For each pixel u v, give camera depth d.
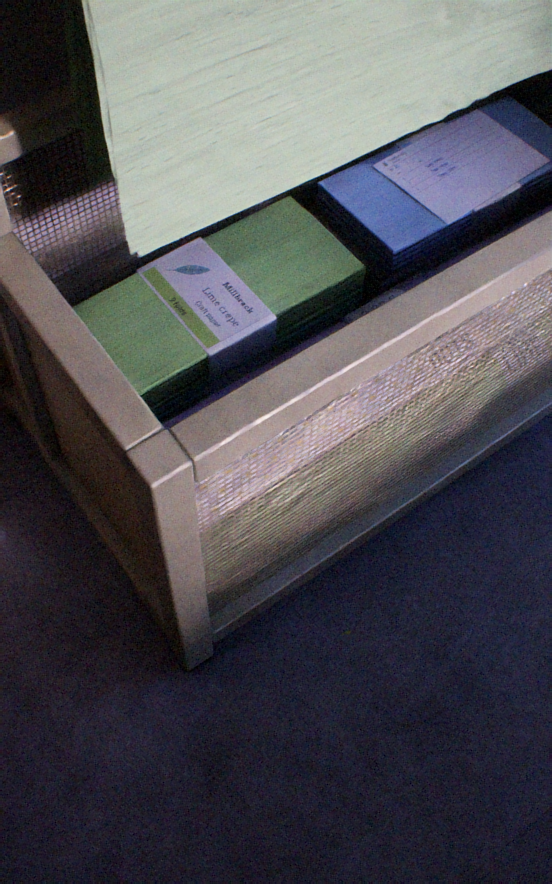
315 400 0.488
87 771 0.666
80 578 0.745
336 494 0.696
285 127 0.585
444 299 0.509
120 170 0.530
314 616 0.731
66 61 0.626
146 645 0.717
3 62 0.592
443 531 0.770
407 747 0.678
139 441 0.461
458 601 0.738
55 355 0.487
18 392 0.775
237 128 0.562
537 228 0.539
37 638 0.718
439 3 0.584
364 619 0.730
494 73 0.666
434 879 0.627
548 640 0.721
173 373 0.706
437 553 0.759
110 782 0.662
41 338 0.494
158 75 0.500
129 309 0.736
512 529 0.771
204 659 0.701
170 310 0.736
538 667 0.710
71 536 0.763
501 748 0.677
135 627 0.725
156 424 0.465
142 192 0.551
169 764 0.670
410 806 0.655
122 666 0.708
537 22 0.656
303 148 0.608
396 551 0.760
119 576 0.746
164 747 0.677
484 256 0.526
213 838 0.642
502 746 0.678
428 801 0.657
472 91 0.662
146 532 0.522
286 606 0.735
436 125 0.857
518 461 0.804
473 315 0.562
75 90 0.511
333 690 0.701
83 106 0.524
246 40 0.518
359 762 0.672
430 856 0.636
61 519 0.771
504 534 0.769
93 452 0.606
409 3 0.569
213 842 0.641
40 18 0.582
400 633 0.724
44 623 0.725
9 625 0.723
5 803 0.651
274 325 0.738
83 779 0.662
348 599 0.739
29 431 0.758
